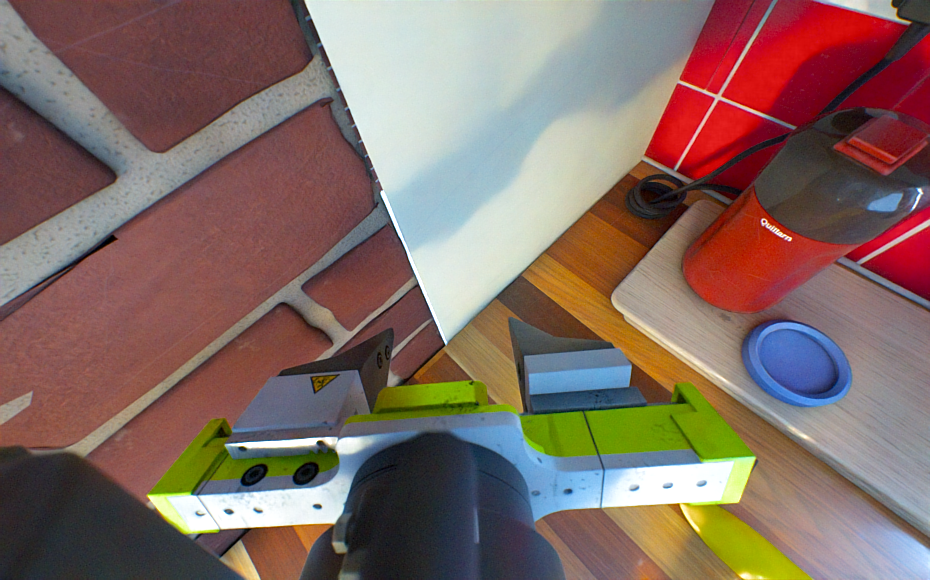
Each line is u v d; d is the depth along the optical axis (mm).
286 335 191
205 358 167
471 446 97
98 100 90
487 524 74
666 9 260
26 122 82
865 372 309
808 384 303
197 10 90
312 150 137
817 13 273
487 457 96
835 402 301
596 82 255
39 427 130
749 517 286
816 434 292
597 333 368
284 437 116
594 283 394
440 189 205
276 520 116
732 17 310
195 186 115
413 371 367
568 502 110
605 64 248
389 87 140
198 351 157
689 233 391
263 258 151
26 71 79
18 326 106
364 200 171
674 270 372
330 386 135
